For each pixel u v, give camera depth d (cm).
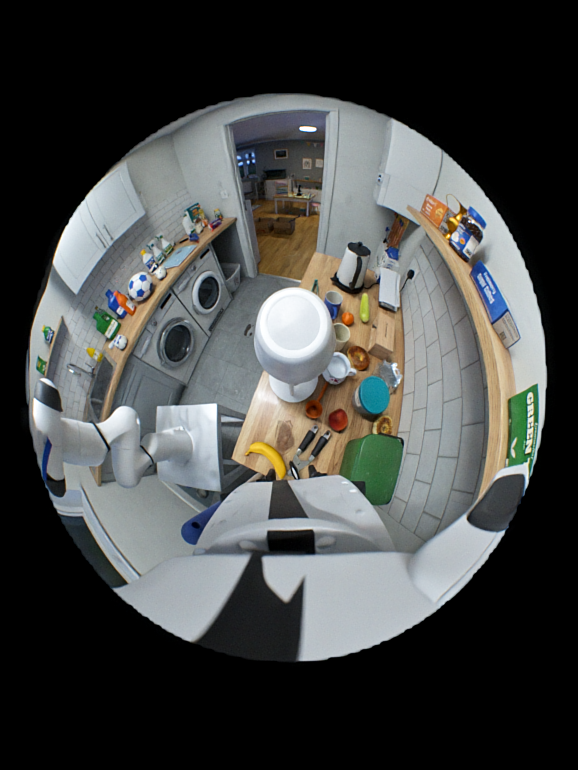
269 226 231.1
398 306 69.1
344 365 56.1
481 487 5.0
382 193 38.5
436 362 36.8
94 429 17.4
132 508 54.6
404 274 66.7
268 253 221.4
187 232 108.3
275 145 158.2
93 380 64.5
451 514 12.9
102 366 70.6
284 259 213.4
